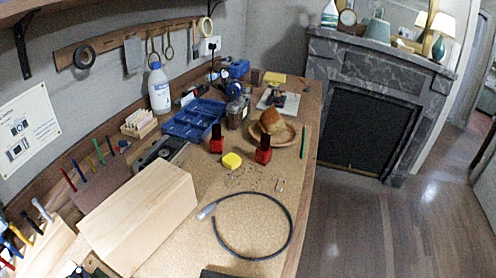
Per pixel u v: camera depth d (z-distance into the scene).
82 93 0.441
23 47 0.219
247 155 0.536
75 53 0.348
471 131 2.503
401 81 1.062
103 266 0.239
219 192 0.429
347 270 0.920
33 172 0.314
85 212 0.303
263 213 0.392
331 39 1.096
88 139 0.472
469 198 1.238
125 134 0.574
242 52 1.568
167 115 0.683
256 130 0.614
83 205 0.298
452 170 1.609
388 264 0.909
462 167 1.645
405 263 0.888
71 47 0.355
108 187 0.364
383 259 0.944
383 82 1.114
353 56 1.109
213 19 1.017
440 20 0.795
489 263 0.618
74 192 0.291
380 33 0.990
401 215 1.211
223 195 0.423
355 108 1.326
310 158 0.545
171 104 0.751
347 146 1.501
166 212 0.306
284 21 1.371
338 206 1.319
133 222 0.251
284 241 0.340
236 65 0.987
